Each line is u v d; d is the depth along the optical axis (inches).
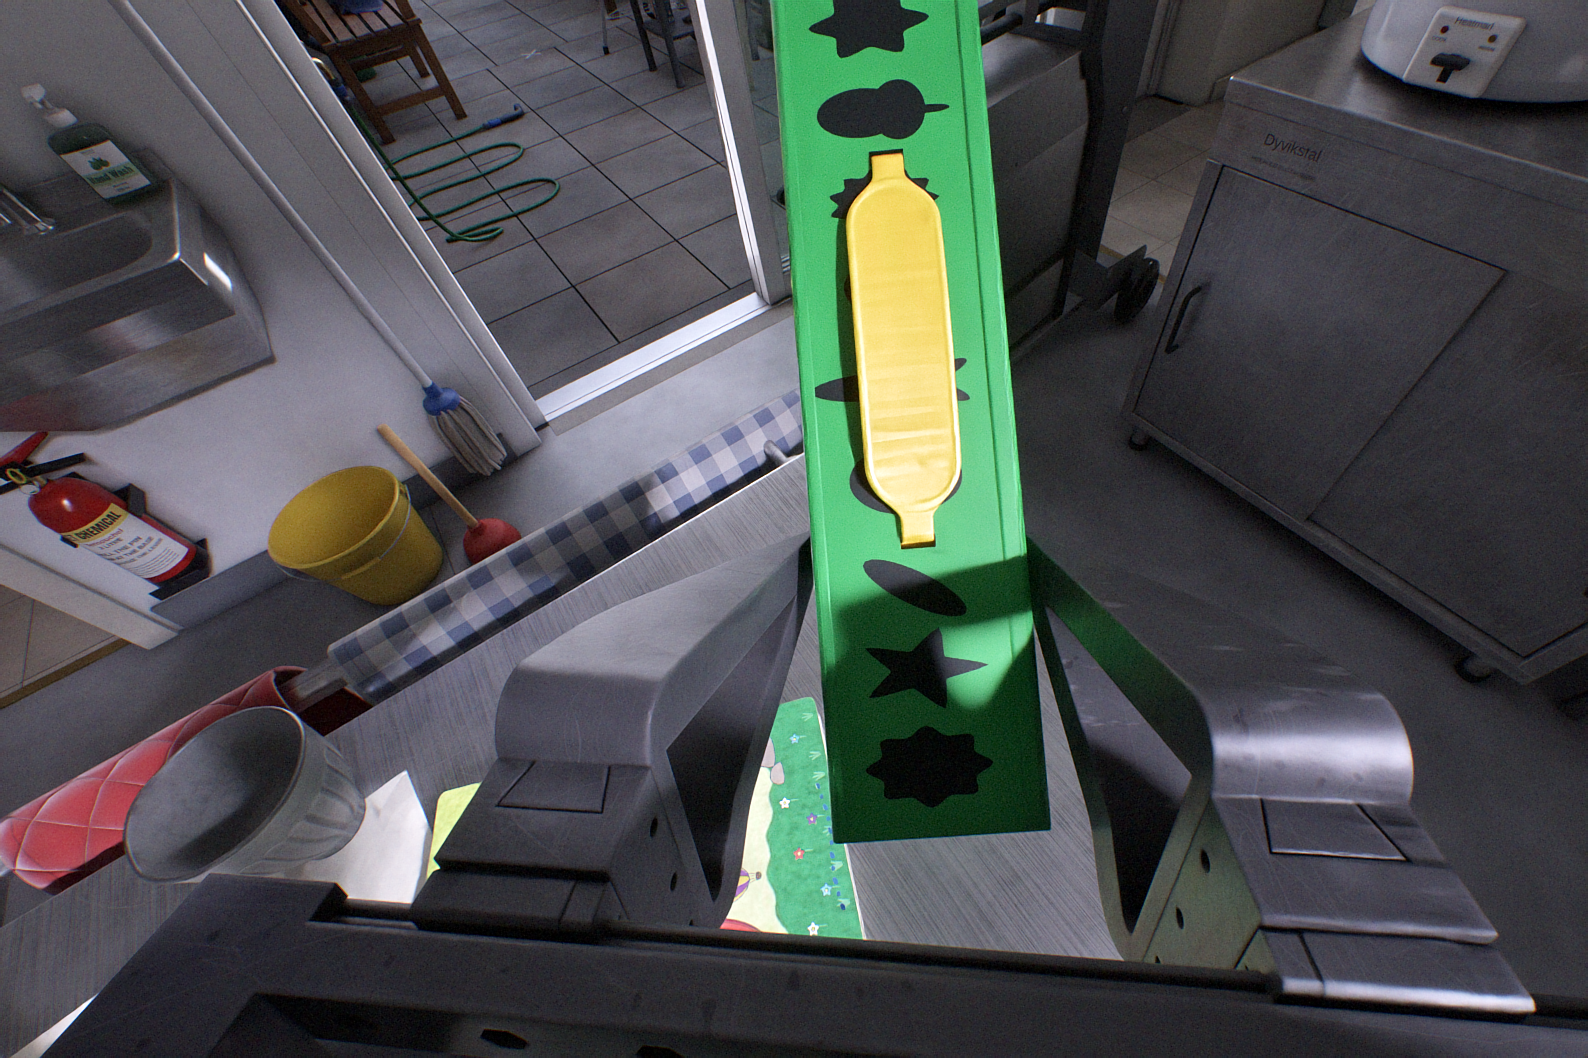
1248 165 42.16
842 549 4.97
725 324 84.92
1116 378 72.24
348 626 62.34
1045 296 66.69
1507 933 40.07
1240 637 3.22
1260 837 2.47
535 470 72.52
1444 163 33.75
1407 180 35.83
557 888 2.50
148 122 42.51
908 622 4.92
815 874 13.01
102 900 14.97
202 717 17.37
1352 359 43.17
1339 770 2.55
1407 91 36.55
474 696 17.14
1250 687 2.74
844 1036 2.07
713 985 2.22
